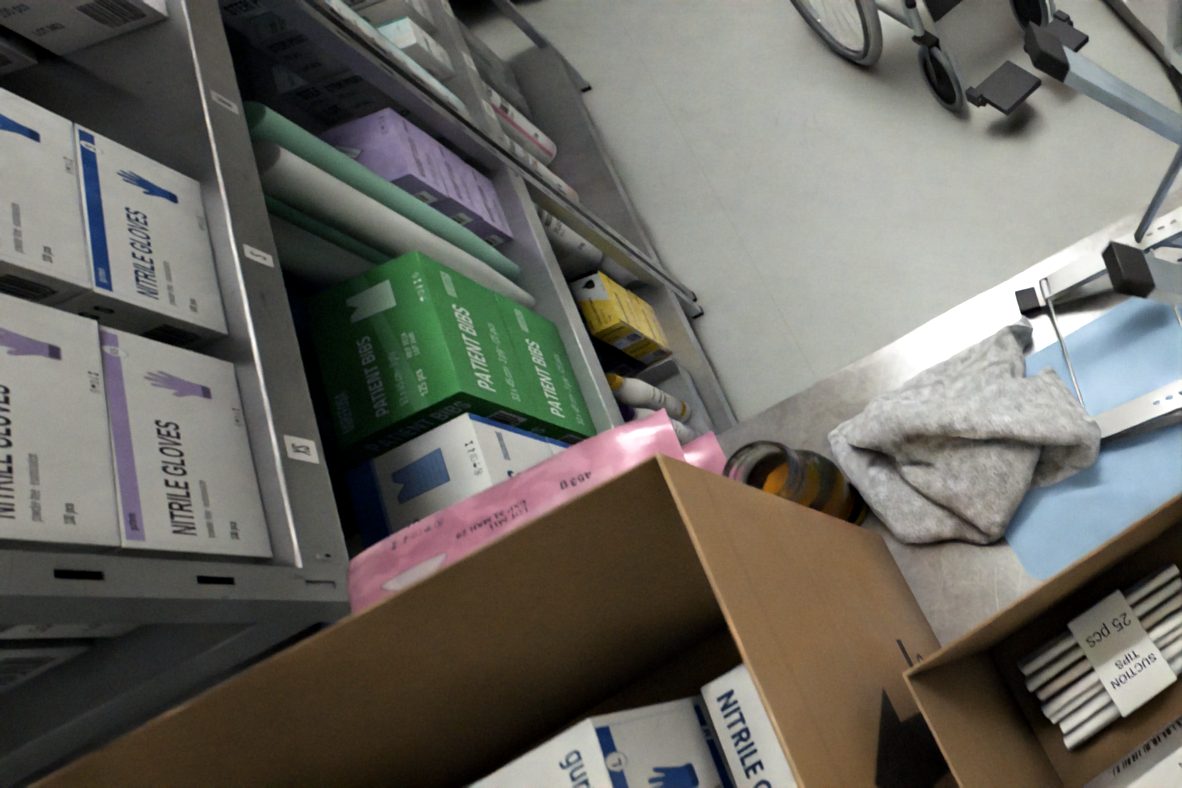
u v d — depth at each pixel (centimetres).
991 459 36.9
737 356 147.3
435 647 22.6
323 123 103.9
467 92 106.3
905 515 38.9
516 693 29.7
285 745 22.4
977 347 44.9
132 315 42.5
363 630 19.5
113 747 17.6
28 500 32.4
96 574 33.1
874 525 41.6
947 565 40.7
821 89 176.7
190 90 55.2
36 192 40.7
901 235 159.3
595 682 34.3
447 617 21.5
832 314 151.2
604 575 25.1
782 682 19.3
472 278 82.2
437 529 31.2
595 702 37.0
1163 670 34.2
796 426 44.0
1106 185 164.8
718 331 149.7
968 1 189.1
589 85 176.0
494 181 99.7
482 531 31.1
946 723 23.4
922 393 42.4
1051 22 169.1
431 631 21.6
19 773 38.5
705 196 163.7
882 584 35.1
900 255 157.2
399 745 27.4
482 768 35.6
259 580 38.1
